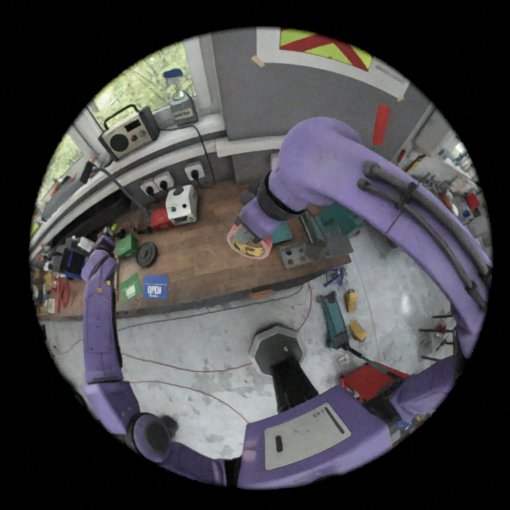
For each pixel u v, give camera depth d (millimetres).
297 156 102
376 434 106
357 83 263
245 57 196
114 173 455
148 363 1213
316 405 282
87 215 559
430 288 1461
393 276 1543
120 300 554
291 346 1118
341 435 146
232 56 186
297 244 632
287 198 154
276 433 223
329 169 95
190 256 629
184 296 573
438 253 60
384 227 85
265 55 194
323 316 1424
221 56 179
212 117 479
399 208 69
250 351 1152
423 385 103
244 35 121
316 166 100
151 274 601
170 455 81
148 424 98
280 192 151
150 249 617
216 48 149
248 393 1166
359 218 421
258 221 180
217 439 919
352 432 141
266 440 204
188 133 438
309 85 304
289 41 144
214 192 742
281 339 1139
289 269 611
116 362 134
